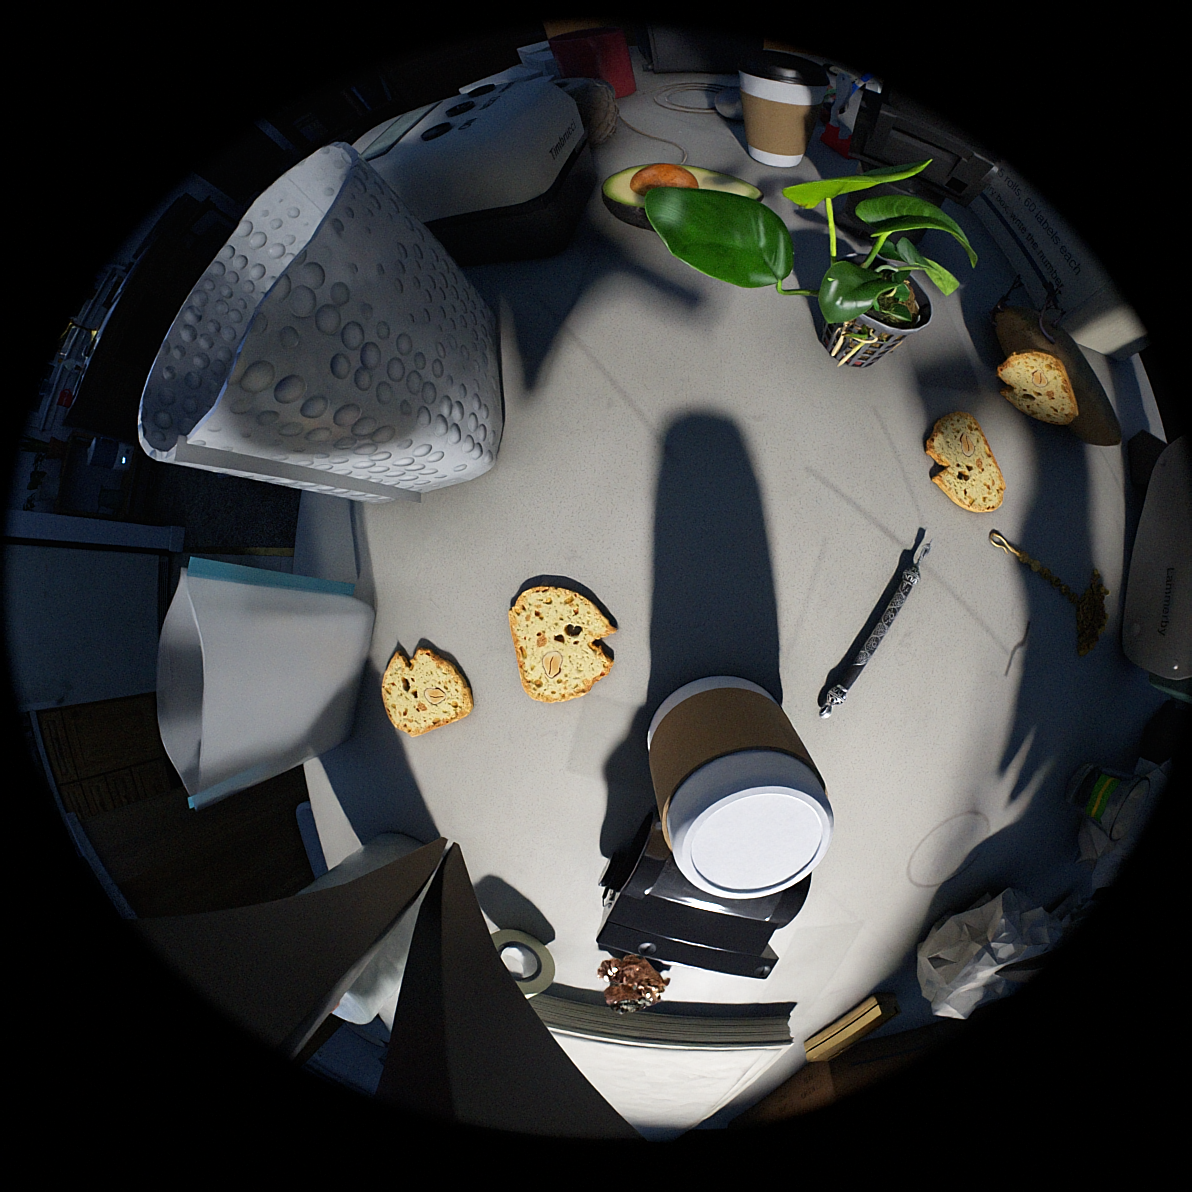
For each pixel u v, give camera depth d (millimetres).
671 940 131
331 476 145
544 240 194
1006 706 157
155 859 385
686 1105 140
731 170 190
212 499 1289
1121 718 128
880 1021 128
